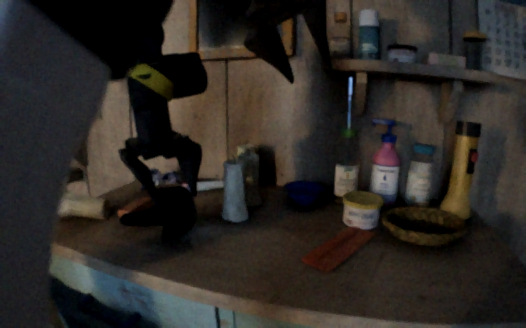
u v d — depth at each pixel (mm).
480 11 511
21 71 62
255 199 629
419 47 602
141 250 440
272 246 467
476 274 357
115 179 965
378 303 322
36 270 78
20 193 72
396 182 609
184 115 823
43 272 81
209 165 842
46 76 70
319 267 400
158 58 371
